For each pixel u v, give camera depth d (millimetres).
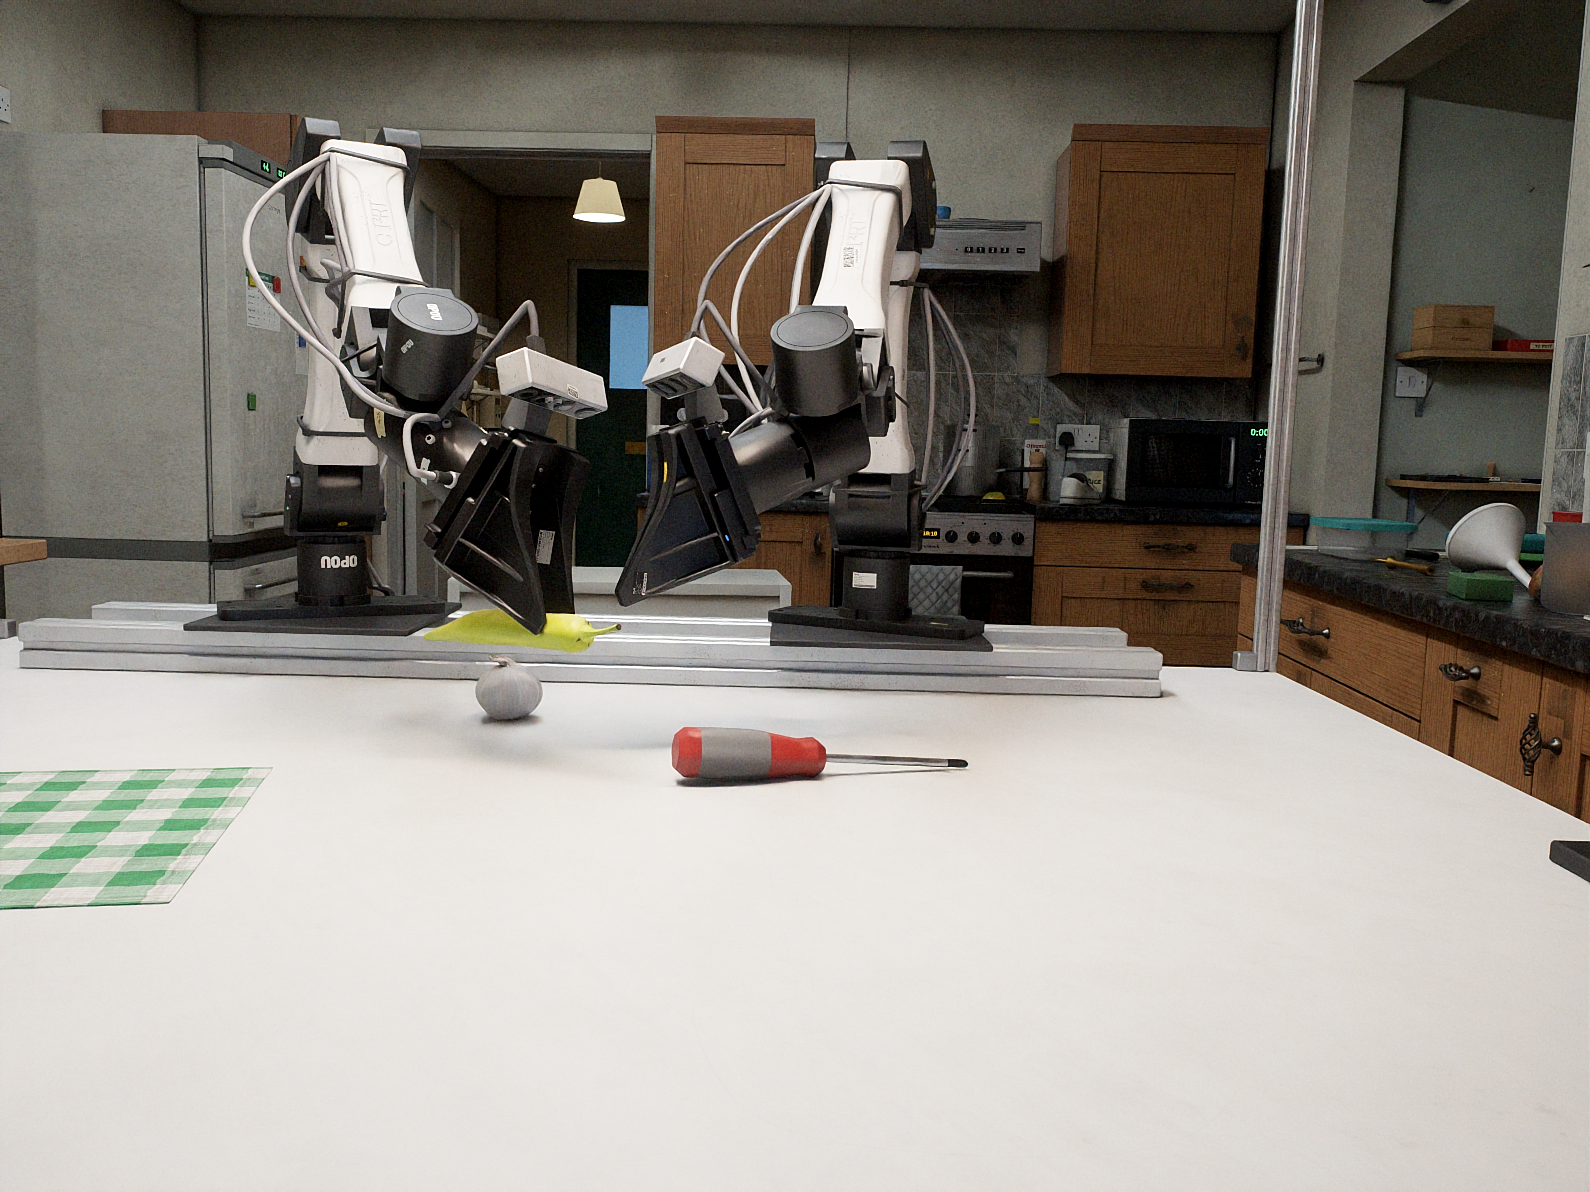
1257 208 4162
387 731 985
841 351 892
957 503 4039
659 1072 470
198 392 3398
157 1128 424
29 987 526
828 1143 426
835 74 4449
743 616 3038
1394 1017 533
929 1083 468
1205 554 4009
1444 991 560
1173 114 4432
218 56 4516
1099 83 4430
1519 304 3829
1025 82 4438
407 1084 457
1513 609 1624
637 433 8005
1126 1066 484
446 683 1176
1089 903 656
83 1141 415
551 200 7814
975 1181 406
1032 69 4432
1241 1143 433
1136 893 672
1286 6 4115
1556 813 845
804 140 4188
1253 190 4156
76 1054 472
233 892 639
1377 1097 466
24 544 2293
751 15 4344
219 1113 434
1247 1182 410
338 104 4520
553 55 4476
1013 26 4385
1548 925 642
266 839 722
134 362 3395
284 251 3706
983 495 4329
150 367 3395
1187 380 4496
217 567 3450
